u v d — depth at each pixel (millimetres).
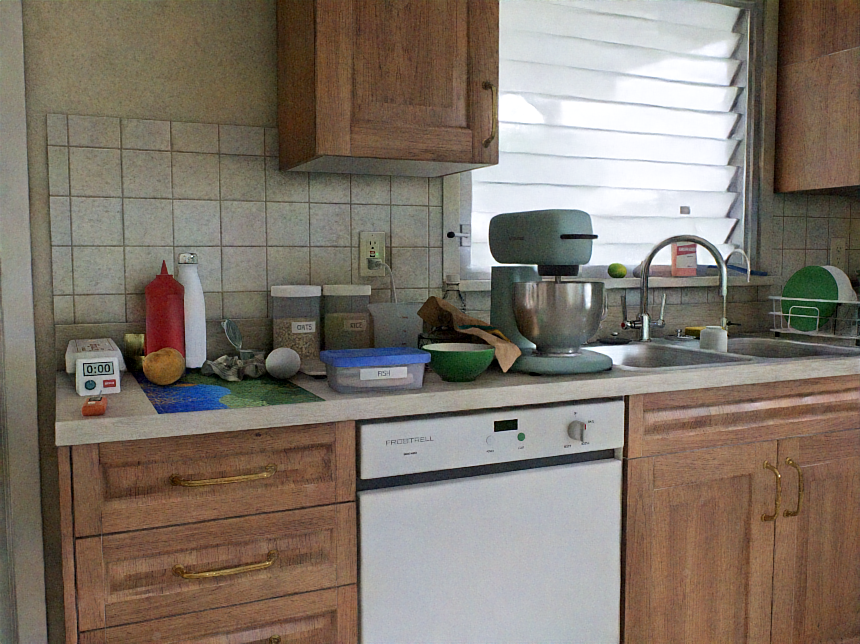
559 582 1671
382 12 1694
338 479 1442
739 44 2623
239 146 1901
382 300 2082
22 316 1727
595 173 2362
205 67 1864
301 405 1368
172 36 1828
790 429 1917
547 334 1688
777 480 1855
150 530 1311
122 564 1303
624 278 2325
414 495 1515
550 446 1629
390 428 1478
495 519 1594
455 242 2152
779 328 2501
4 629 1858
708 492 1826
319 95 1649
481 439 1560
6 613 1858
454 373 1566
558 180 2404
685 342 2327
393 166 1871
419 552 1528
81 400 1391
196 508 1340
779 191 2619
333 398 1408
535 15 2240
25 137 1705
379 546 1492
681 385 1719
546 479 1638
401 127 1730
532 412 1605
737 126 2653
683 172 2500
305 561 1435
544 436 1621
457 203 2146
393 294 1953
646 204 2449
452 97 1776
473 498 1569
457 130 1786
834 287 2328
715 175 2626
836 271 2395
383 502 1489
